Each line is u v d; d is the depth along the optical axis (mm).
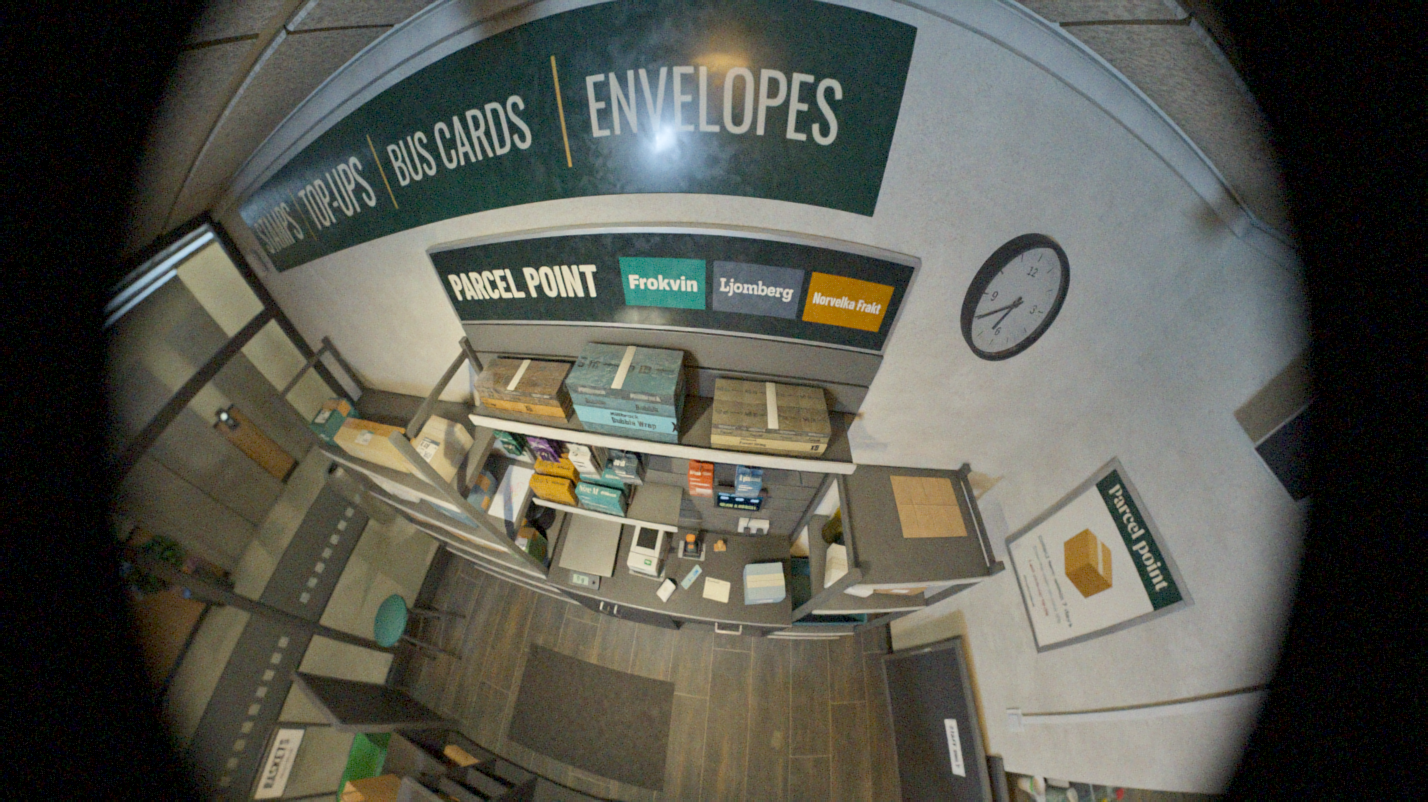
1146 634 367
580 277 624
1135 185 271
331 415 820
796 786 1343
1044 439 814
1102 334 497
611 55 335
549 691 1631
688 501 1318
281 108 252
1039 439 818
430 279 671
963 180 403
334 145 359
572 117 396
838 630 1655
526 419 794
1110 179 290
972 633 1110
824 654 1840
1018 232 427
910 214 471
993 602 1027
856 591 1060
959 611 1237
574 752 1421
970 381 706
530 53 324
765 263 564
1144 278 364
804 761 1431
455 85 339
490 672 1637
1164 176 230
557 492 1083
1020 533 940
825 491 1103
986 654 989
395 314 769
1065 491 757
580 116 395
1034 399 701
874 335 636
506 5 279
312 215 462
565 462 1125
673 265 589
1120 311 439
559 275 623
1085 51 191
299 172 376
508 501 1194
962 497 917
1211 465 271
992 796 678
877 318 605
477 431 980
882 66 303
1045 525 822
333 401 868
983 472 993
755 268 574
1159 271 337
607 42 322
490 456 1329
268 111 227
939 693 1111
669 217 549
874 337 639
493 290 659
